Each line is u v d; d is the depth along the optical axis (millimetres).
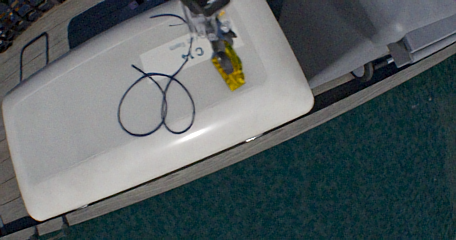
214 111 638
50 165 618
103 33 703
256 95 643
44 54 1301
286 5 905
